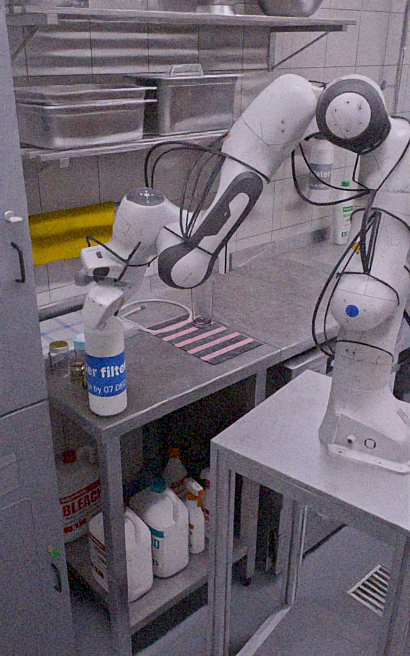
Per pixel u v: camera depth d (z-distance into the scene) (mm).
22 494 1489
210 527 1398
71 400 1497
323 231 2699
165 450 2410
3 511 1468
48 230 1731
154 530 1824
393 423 1211
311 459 1242
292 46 2242
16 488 1472
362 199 1081
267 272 2342
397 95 2632
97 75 1767
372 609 2040
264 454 1256
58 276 1894
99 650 1898
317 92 1045
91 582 1882
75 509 1993
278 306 2038
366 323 1082
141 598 1829
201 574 1912
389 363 1204
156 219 1163
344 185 2586
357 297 1068
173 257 1129
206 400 2120
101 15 1397
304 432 1328
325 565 2210
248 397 1812
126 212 1153
